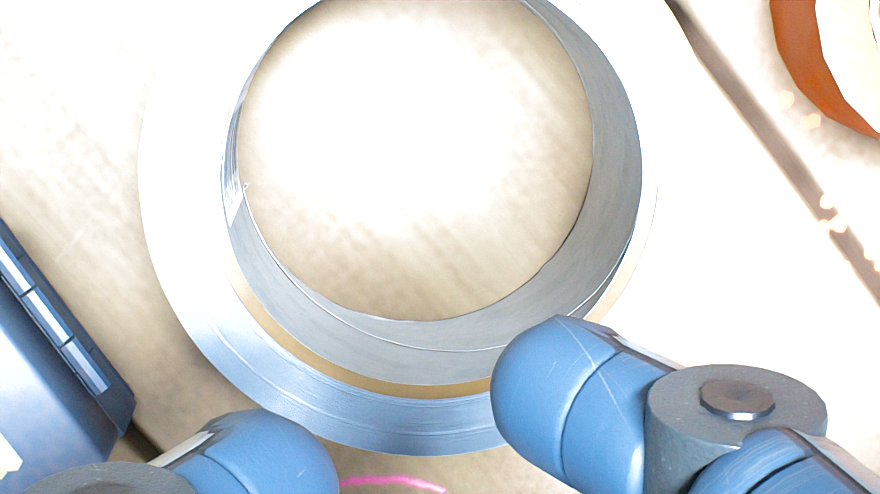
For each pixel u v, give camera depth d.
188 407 0.284
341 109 0.271
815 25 0.249
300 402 0.238
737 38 0.275
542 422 0.117
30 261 0.270
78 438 0.239
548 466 0.119
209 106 0.224
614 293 0.238
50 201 0.270
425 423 0.241
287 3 0.221
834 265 0.289
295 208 0.275
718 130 0.280
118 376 0.278
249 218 0.270
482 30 0.270
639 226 0.235
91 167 0.269
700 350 0.291
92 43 0.263
